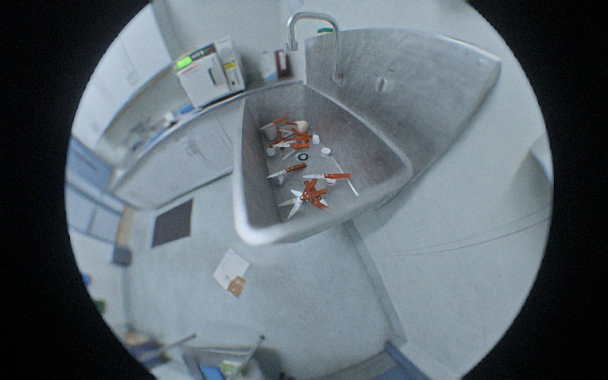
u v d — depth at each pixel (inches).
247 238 7.24
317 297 30.14
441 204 9.41
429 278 11.24
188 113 29.49
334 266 35.39
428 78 4.67
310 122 30.71
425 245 12.37
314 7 9.14
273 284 32.54
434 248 10.75
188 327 17.07
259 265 35.87
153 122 27.30
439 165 8.74
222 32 17.52
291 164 25.02
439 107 5.16
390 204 18.83
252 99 23.69
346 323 24.36
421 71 4.80
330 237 40.68
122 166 22.84
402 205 16.05
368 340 19.44
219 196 50.80
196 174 44.49
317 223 7.70
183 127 26.66
